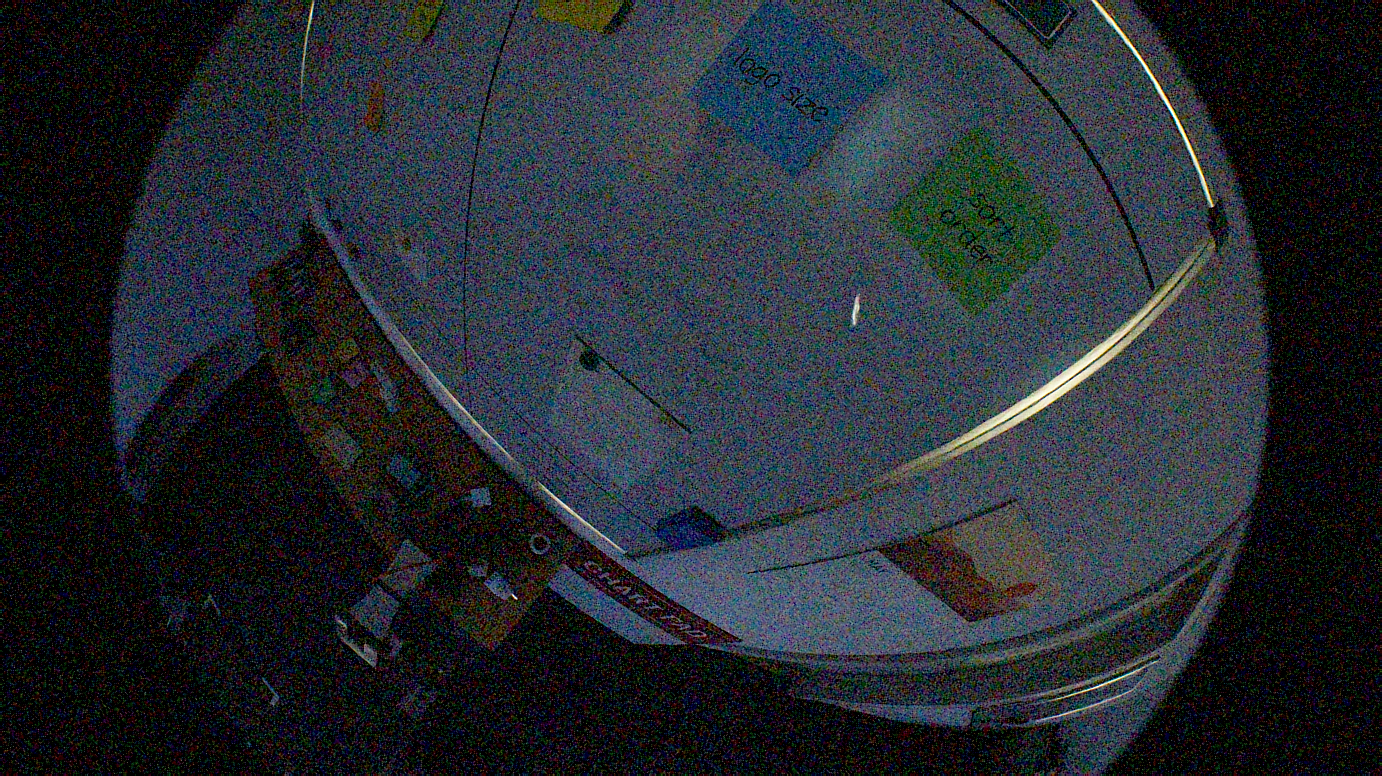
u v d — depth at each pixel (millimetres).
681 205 207
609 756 915
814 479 292
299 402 588
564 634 1233
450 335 500
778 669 1529
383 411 746
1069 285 113
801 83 132
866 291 184
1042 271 120
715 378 279
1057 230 104
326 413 634
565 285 298
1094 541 169
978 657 367
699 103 155
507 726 831
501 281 343
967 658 373
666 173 198
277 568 609
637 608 1002
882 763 1205
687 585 700
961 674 779
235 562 424
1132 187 58
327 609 694
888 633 447
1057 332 129
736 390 275
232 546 449
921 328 178
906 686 954
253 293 559
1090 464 153
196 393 460
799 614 543
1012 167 103
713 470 354
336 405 664
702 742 1112
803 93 134
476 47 180
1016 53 65
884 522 302
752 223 194
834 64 119
